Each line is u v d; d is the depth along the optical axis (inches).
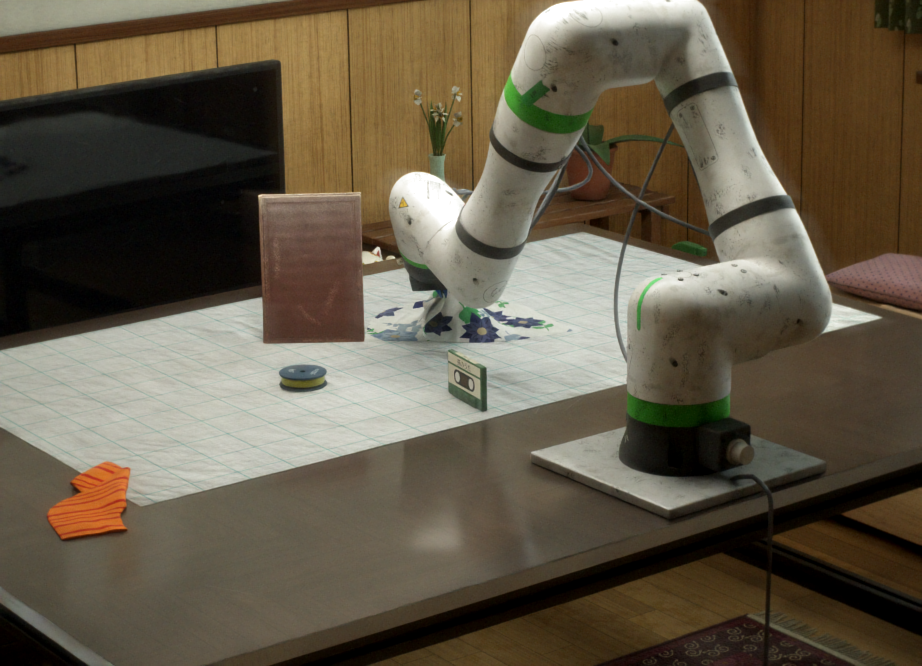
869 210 206.43
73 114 162.42
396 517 113.16
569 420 126.89
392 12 190.10
